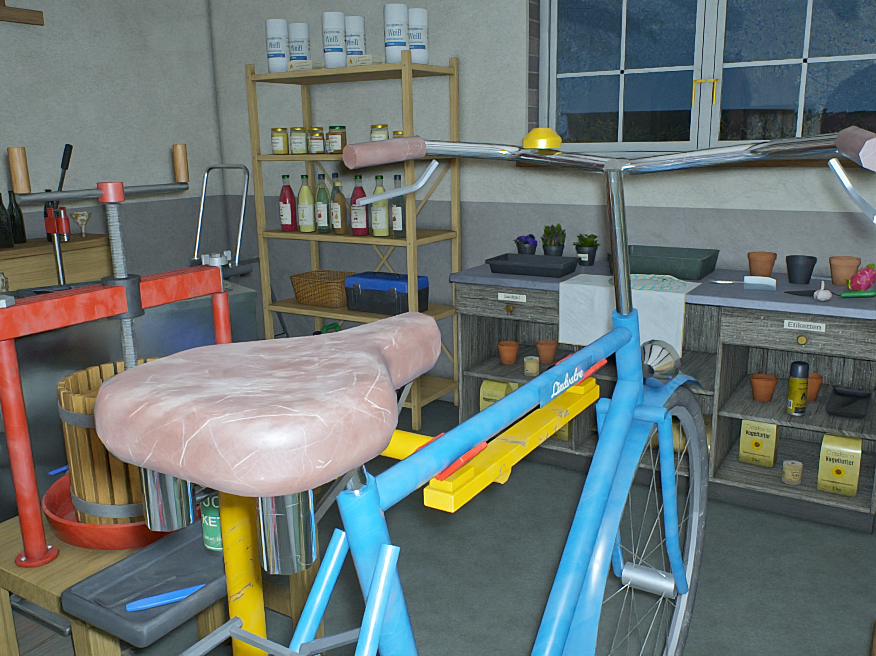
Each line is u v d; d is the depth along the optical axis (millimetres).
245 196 4238
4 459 2400
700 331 3490
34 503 1540
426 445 677
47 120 3856
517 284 3230
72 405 1614
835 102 49830
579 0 19551
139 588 1091
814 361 3267
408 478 623
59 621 1897
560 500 3112
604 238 3642
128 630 969
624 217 1003
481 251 4001
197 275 1808
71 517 1721
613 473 1062
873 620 2309
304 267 4658
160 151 4441
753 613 2354
